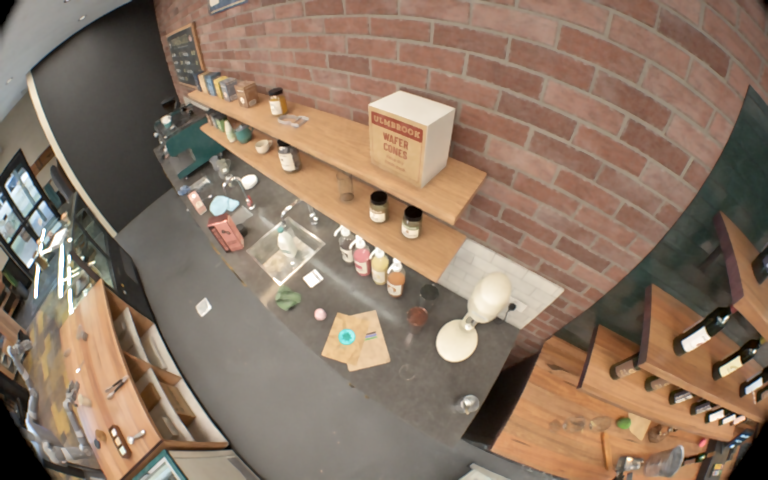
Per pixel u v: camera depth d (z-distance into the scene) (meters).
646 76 0.343
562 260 0.806
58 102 1.134
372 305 1.301
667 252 0.492
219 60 1.446
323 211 1.136
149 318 1.740
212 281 2.297
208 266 2.416
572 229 0.717
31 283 1.497
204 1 1.108
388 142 0.714
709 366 0.291
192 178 2.038
